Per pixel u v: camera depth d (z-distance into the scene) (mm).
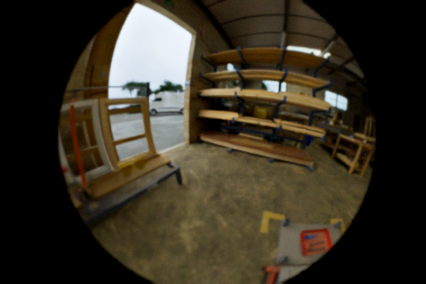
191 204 587
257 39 1899
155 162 714
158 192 629
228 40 2108
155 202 528
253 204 605
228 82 2736
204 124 2097
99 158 517
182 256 219
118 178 414
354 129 1706
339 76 1540
